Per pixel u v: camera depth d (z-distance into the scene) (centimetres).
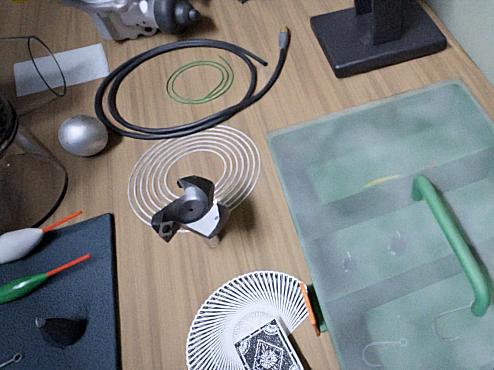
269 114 49.9
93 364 33.6
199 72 54.1
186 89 52.3
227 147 46.8
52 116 49.7
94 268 38.3
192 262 39.2
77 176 44.8
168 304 37.0
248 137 47.7
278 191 43.7
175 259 39.4
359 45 53.7
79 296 36.8
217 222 34.5
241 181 44.4
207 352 34.1
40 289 37.2
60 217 42.0
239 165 45.6
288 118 49.5
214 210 34.6
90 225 40.8
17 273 38.0
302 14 61.1
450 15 58.6
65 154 46.5
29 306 36.3
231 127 48.7
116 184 44.2
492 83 53.8
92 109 50.4
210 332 35.0
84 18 60.6
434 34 54.9
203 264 39.1
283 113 50.0
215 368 33.3
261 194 43.5
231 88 52.4
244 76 53.6
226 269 38.8
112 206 42.7
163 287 37.9
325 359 34.4
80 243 39.7
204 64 54.8
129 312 36.6
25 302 36.5
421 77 53.5
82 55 55.9
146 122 49.2
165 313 36.5
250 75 53.7
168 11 52.7
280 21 60.1
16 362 33.7
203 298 37.3
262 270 38.8
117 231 41.1
